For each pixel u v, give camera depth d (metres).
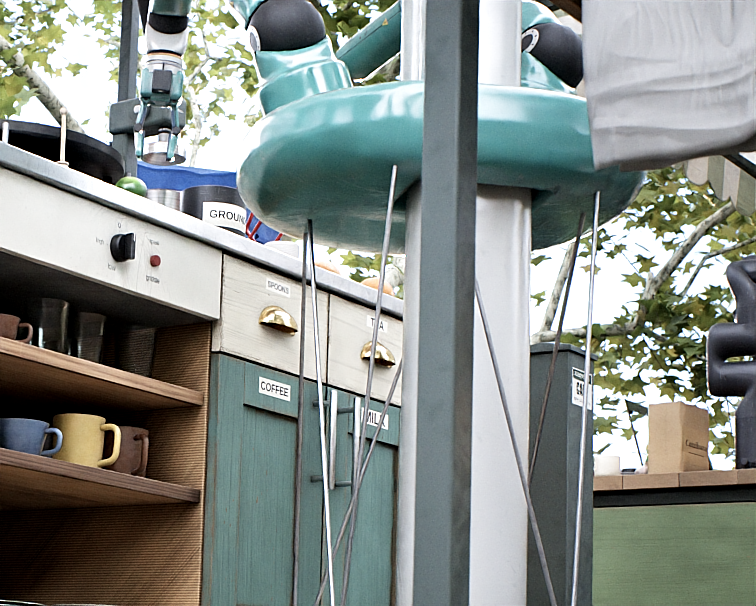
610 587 4.962
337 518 3.147
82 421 2.779
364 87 2.306
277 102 2.570
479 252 2.324
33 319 2.978
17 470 2.619
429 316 1.194
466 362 1.190
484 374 2.302
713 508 4.813
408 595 2.277
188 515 2.898
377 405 3.272
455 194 1.195
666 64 1.042
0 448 2.539
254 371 2.982
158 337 2.991
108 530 2.998
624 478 4.968
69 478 2.680
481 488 2.280
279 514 3.026
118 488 2.768
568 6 1.416
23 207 2.569
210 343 2.926
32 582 3.087
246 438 2.967
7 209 2.543
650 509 4.922
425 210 1.207
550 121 2.280
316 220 2.529
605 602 4.965
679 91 1.038
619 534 4.968
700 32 1.037
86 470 2.679
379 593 3.253
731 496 4.808
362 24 11.831
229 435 2.917
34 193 2.588
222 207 2.993
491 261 2.325
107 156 2.859
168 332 2.979
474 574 2.263
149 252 2.785
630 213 18.023
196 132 20.271
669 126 1.039
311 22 2.582
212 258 2.910
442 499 1.168
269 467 3.012
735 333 4.920
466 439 1.183
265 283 3.021
